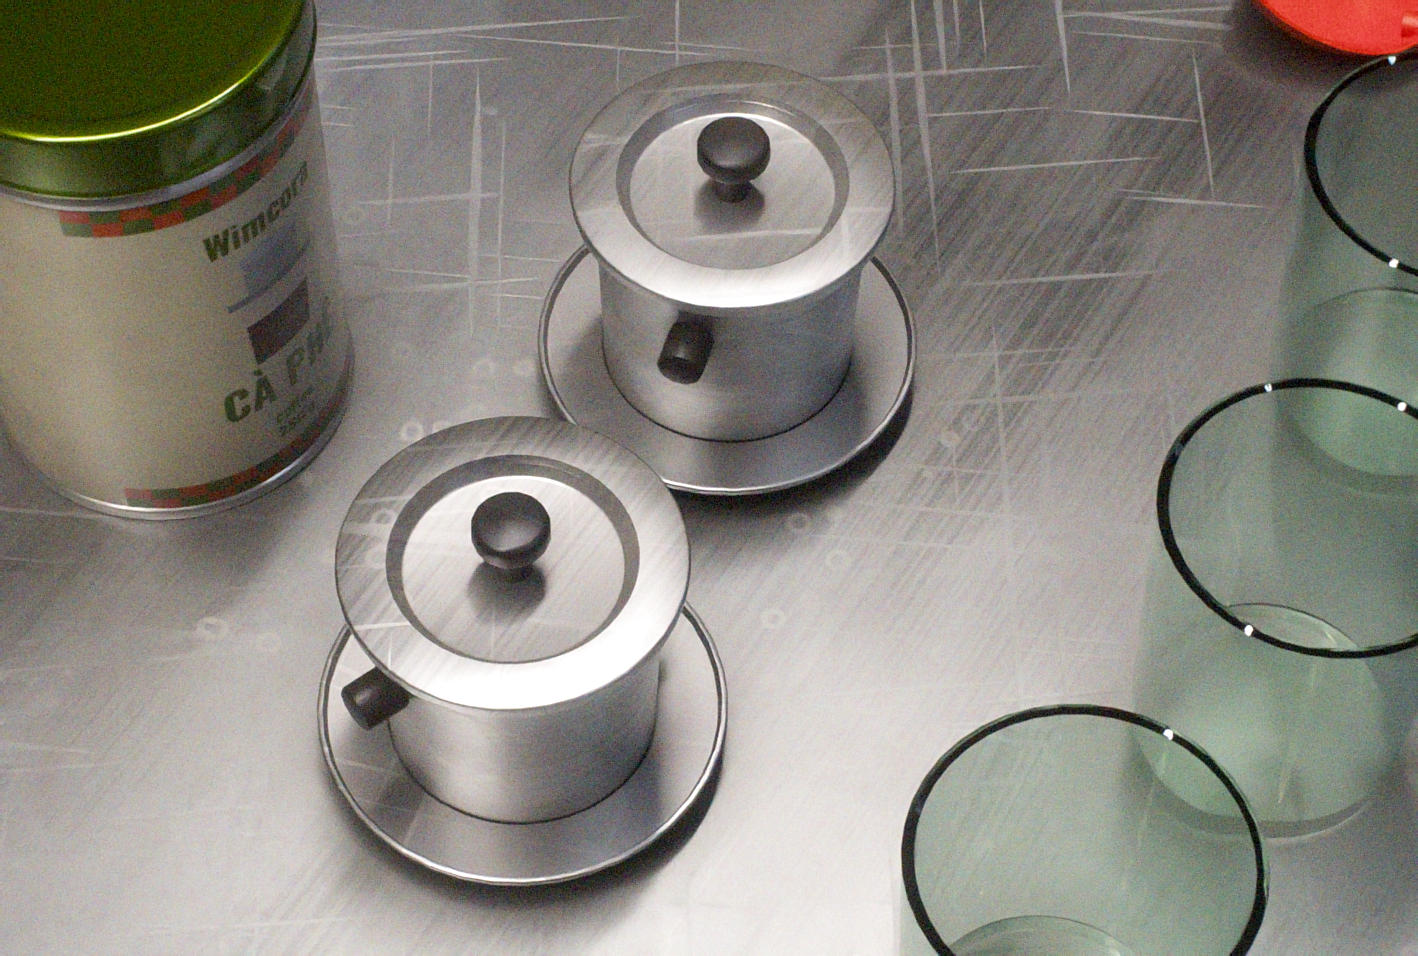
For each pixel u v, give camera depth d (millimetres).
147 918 706
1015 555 764
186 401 731
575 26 861
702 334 730
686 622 741
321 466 777
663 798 714
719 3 866
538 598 675
